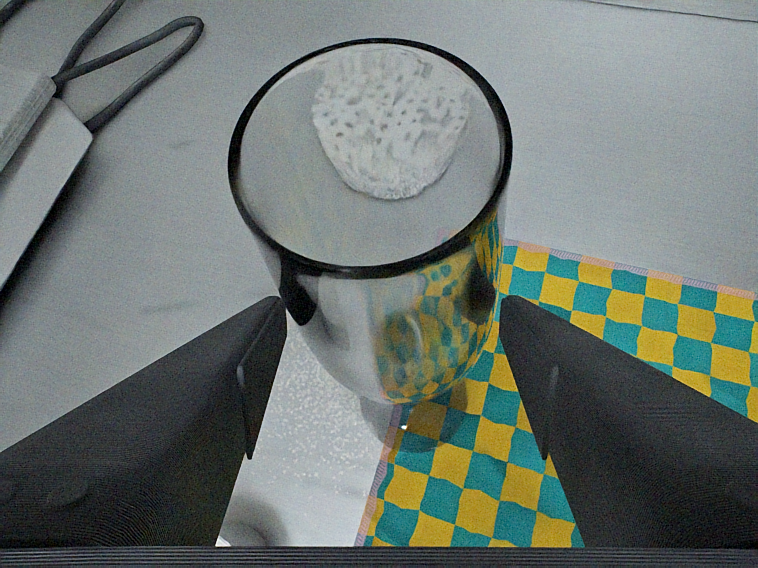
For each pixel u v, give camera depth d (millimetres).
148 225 360
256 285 334
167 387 90
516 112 367
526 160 351
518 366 126
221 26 429
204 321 328
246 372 104
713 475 66
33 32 448
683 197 329
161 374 95
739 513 61
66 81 395
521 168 349
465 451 282
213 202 363
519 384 125
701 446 72
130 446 73
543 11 401
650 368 97
